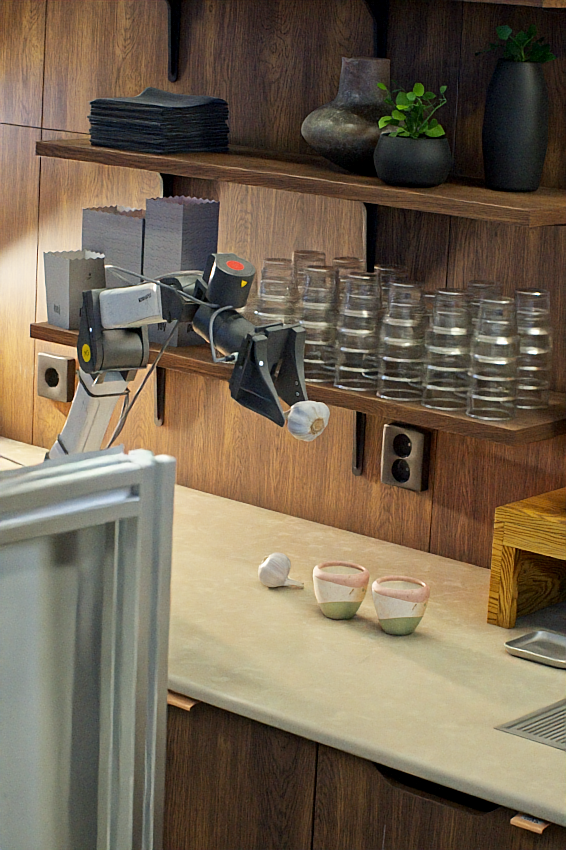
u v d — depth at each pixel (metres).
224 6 3.709
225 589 3.323
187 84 3.790
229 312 2.985
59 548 1.740
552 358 3.365
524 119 3.187
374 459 3.627
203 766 2.933
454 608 3.283
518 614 3.249
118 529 1.736
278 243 3.702
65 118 4.002
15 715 1.728
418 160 3.180
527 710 2.853
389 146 3.195
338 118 3.313
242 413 3.809
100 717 1.779
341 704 2.845
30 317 4.136
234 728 2.885
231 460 3.841
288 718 2.791
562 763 2.668
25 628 1.716
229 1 3.700
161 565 1.745
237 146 3.708
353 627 3.169
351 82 3.338
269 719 2.810
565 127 3.291
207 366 3.456
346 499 3.679
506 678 2.976
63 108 4.002
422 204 3.134
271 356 2.954
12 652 1.713
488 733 2.762
